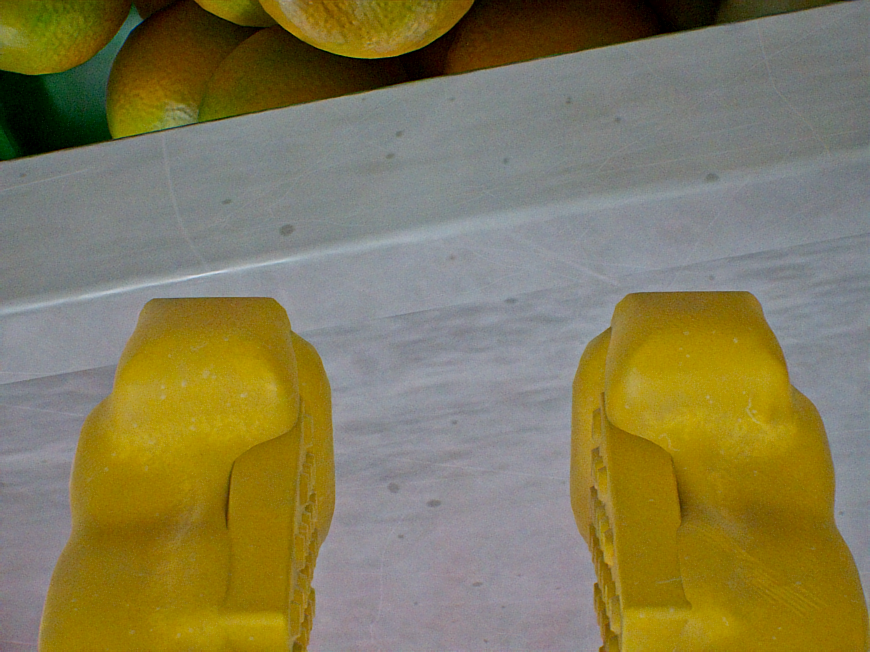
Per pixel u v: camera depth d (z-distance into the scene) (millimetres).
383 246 301
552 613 366
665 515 188
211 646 179
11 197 322
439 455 335
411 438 331
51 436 329
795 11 309
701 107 302
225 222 309
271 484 192
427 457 335
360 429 329
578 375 207
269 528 188
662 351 196
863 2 307
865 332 316
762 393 196
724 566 183
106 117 849
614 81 308
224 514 190
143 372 196
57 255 312
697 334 197
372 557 354
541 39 683
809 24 307
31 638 369
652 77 307
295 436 198
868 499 345
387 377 321
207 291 306
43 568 354
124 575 184
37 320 310
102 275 308
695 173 294
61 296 308
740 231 300
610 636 188
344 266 303
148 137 323
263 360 196
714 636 178
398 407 326
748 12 679
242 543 186
